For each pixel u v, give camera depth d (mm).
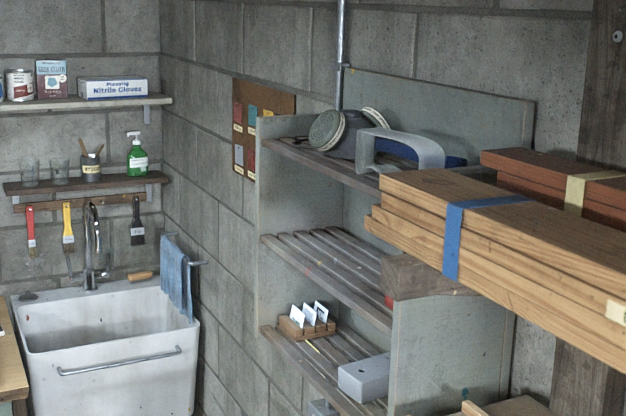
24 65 2635
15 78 2506
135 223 2860
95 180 2720
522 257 689
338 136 1288
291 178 1521
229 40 2172
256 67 2011
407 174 907
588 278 624
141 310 2875
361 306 1181
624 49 896
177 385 2571
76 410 2440
